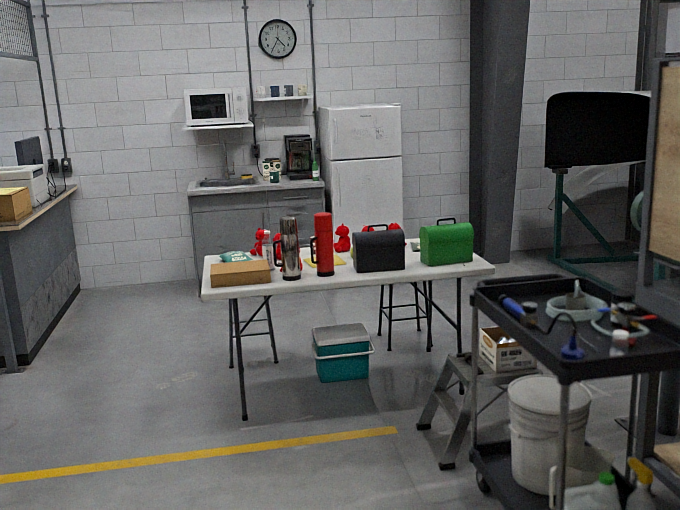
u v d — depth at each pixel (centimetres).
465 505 274.2
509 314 248.7
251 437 334.7
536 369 303.8
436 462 305.6
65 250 550.4
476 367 270.3
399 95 605.8
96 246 594.2
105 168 579.4
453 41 602.0
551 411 243.2
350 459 311.2
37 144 547.1
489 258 615.5
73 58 554.0
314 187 554.7
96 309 542.5
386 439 327.0
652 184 243.4
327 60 587.9
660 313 244.3
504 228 606.7
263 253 356.5
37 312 459.6
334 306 522.9
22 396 392.1
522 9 537.0
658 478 261.3
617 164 605.2
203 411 363.8
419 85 606.6
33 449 333.0
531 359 303.9
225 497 286.9
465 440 322.8
